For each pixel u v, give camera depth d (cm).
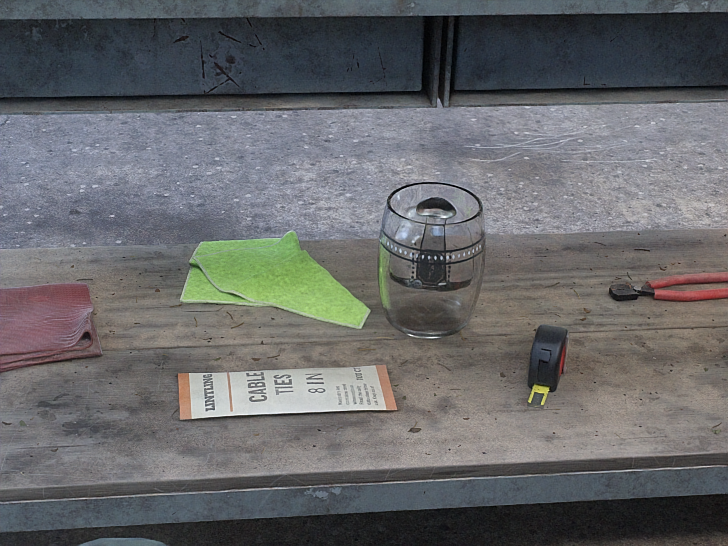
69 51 153.5
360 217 270.1
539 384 185.7
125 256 210.1
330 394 179.9
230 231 263.8
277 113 307.7
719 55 163.2
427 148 296.0
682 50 162.4
